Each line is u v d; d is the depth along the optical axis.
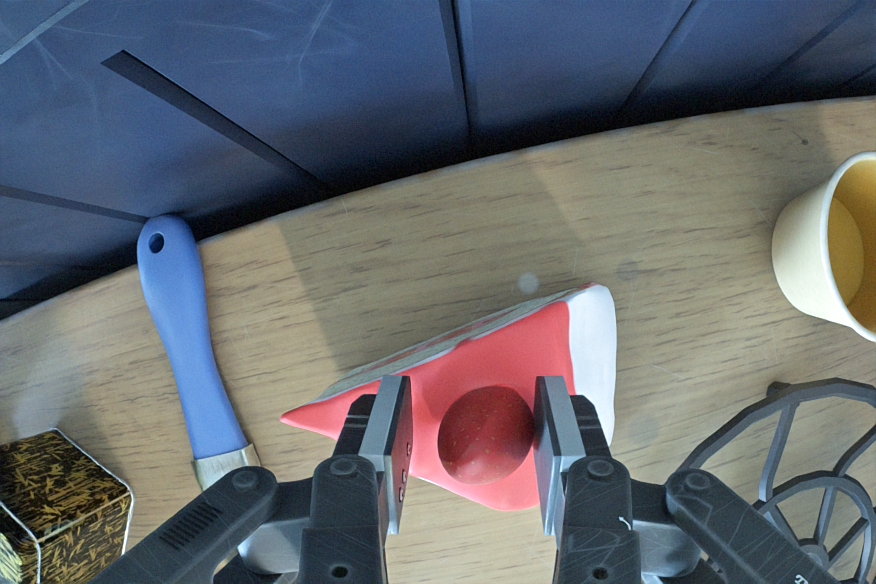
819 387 0.182
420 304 0.214
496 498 0.146
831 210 0.194
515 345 0.146
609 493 0.092
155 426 0.225
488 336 0.146
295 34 0.109
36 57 0.068
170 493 0.225
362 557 0.073
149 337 0.224
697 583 0.090
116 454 0.227
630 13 0.130
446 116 0.192
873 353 0.198
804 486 0.182
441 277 0.213
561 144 0.210
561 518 0.101
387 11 0.109
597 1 0.121
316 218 0.217
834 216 0.194
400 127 0.192
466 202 0.212
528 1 0.117
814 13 0.131
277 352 0.219
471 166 0.212
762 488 0.186
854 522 0.199
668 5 0.126
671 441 0.207
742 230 0.203
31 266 0.207
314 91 0.142
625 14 0.130
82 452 0.226
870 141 0.196
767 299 0.203
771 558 0.071
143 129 0.128
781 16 0.134
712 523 0.081
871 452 0.199
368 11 0.107
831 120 0.198
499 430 0.119
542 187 0.210
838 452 0.200
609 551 0.072
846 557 0.200
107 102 0.106
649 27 0.141
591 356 0.167
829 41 0.156
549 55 0.153
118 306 0.225
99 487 0.209
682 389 0.207
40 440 0.210
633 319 0.208
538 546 0.212
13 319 0.233
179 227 0.209
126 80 0.100
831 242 0.194
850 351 0.199
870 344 0.198
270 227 0.219
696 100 0.227
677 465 0.207
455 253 0.213
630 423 0.209
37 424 0.232
